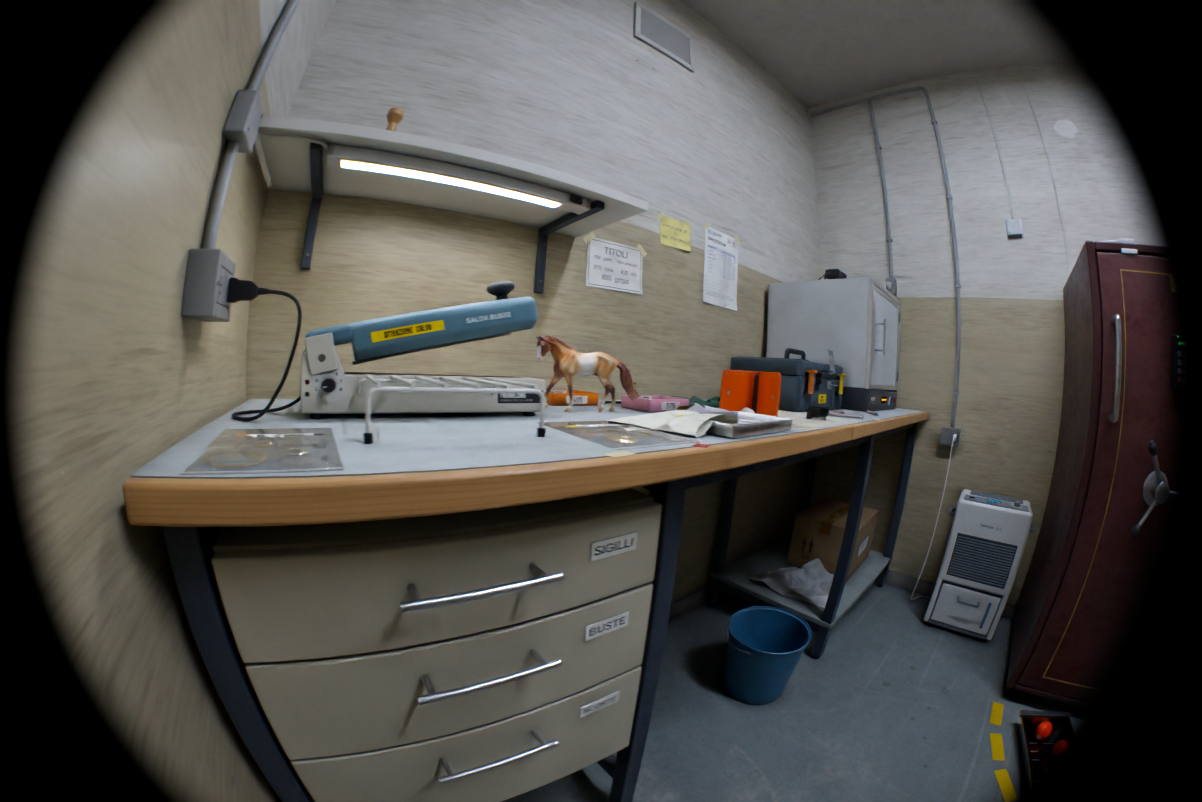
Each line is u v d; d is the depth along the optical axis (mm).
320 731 295
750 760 761
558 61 1012
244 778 217
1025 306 1128
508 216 954
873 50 1265
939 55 1087
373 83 734
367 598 337
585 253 1143
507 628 435
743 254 1578
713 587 1588
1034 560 965
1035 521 1058
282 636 283
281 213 677
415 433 502
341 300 788
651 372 1329
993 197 1179
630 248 1234
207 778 146
